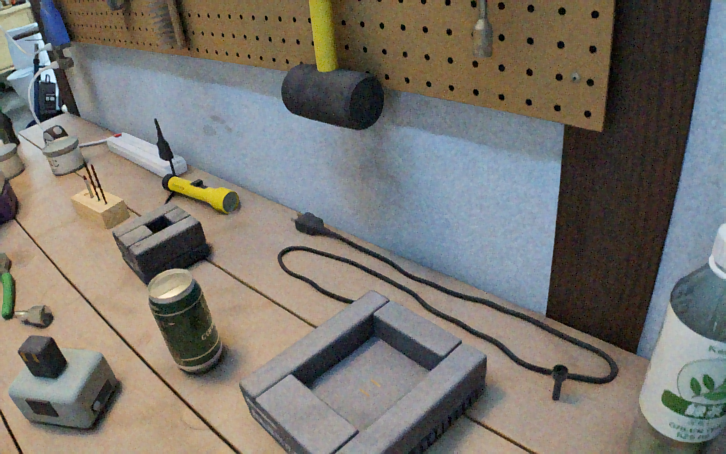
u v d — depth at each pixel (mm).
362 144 626
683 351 307
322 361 474
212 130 863
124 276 685
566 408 442
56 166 994
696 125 360
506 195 516
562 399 451
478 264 587
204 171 957
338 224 739
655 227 415
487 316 552
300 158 726
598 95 380
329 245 696
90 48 1085
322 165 699
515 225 525
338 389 464
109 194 830
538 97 416
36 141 1214
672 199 394
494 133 491
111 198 817
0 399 512
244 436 456
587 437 414
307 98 523
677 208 399
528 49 402
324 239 709
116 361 550
